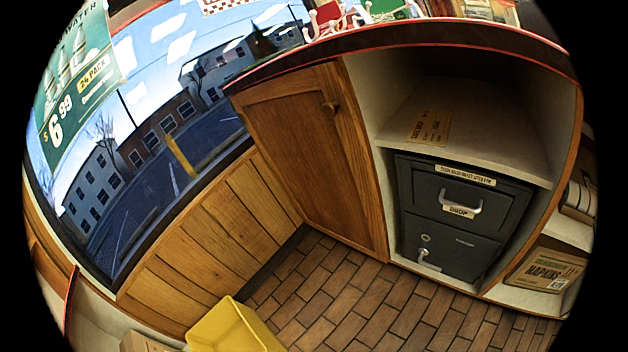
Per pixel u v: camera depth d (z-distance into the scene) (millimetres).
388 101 446
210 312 728
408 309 640
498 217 277
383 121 445
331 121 426
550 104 100
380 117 431
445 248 487
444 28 132
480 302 470
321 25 700
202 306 778
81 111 271
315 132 494
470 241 388
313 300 855
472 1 214
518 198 216
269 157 808
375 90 397
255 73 447
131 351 282
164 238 618
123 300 449
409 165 414
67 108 194
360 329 661
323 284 906
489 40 95
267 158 828
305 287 927
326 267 975
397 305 677
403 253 702
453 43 138
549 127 125
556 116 86
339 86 334
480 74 441
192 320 737
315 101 412
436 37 149
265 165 895
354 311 739
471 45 122
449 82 521
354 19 466
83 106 272
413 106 472
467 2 234
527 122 227
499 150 238
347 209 666
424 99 482
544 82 100
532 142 192
